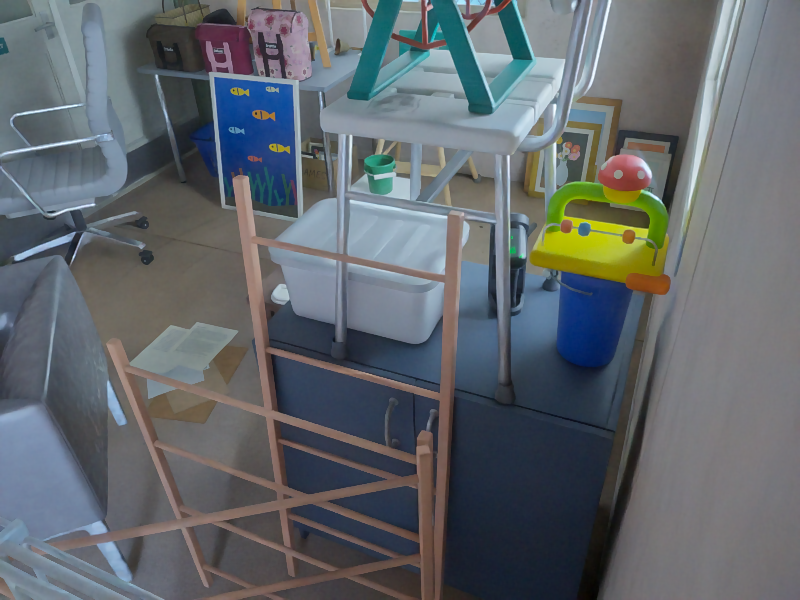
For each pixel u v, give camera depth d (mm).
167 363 2582
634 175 1104
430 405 1315
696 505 406
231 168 3553
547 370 1318
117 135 2915
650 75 3206
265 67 3243
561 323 1307
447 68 1232
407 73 1210
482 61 1255
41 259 1894
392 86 1156
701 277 728
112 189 2928
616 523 1511
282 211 3528
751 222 439
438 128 990
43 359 1512
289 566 1787
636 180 1104
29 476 1475
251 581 1804
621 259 1158
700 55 3067
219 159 3552
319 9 3731
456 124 984
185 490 2072
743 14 990
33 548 970
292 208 3493
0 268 1861
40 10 3186
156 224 3567
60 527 1597
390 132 1027
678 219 1902
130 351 2663
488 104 1007
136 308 2914
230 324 2788
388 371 1340
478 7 3399
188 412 2353
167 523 998
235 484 2084
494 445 1304
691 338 686
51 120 3385
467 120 995
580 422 1200
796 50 407
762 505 248
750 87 644
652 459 852
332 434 1139
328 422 1494
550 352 1363
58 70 3348
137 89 3878
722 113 981
